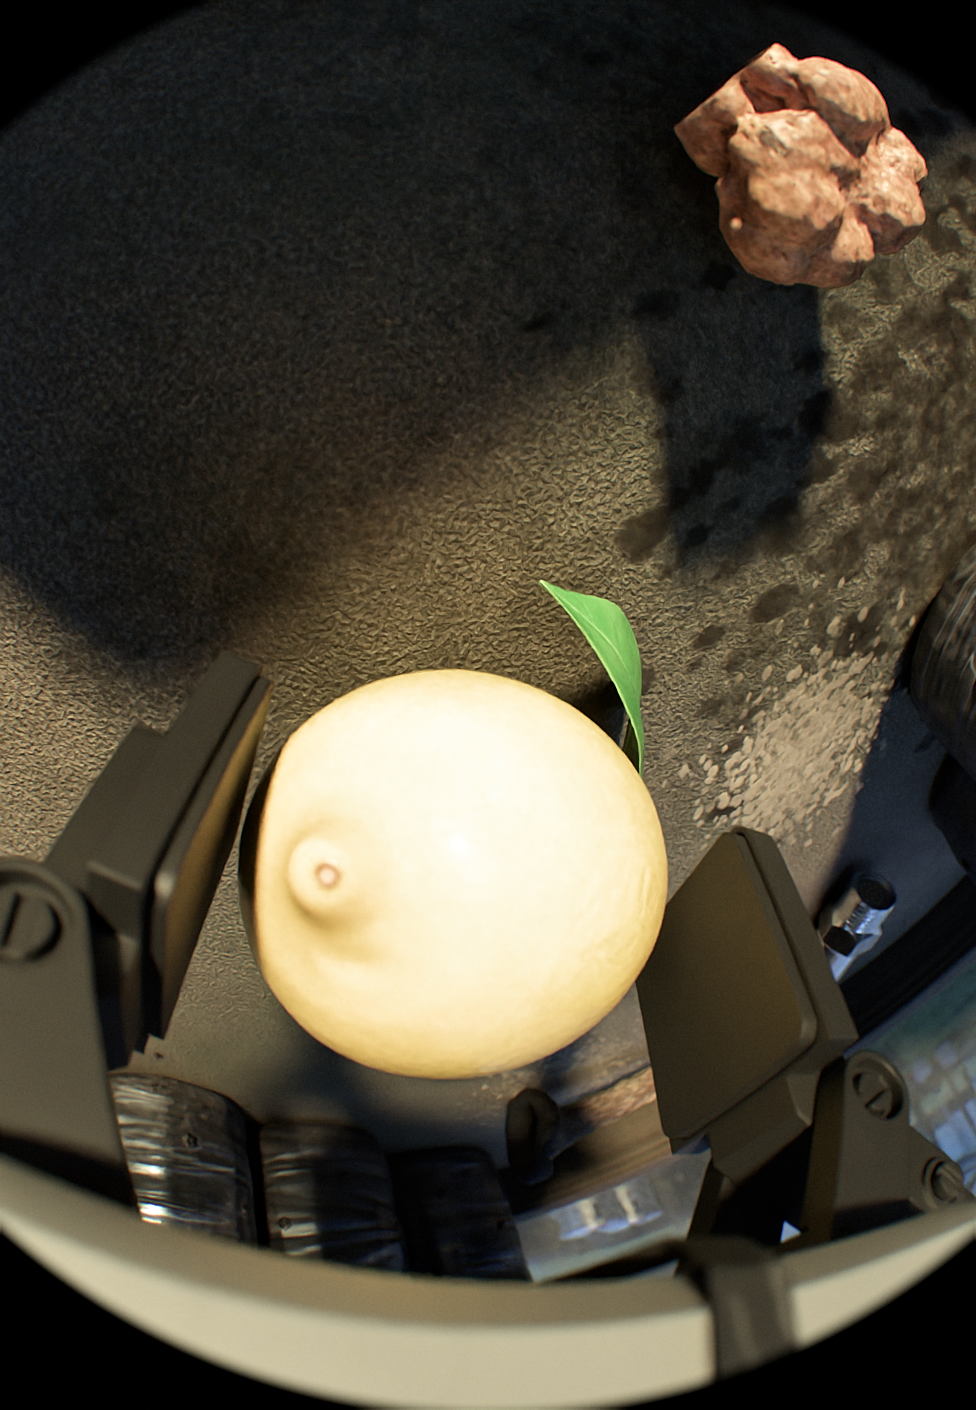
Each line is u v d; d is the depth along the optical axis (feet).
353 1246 0.575
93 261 0.237
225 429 0.306
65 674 0.346
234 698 0.230
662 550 0.408
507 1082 0.779
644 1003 0.308
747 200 0.216
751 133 0.192
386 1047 0.226
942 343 0.354
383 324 0.299
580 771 0.262
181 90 0.196
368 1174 0.697
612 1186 0.948
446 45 0.216
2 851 0.396
